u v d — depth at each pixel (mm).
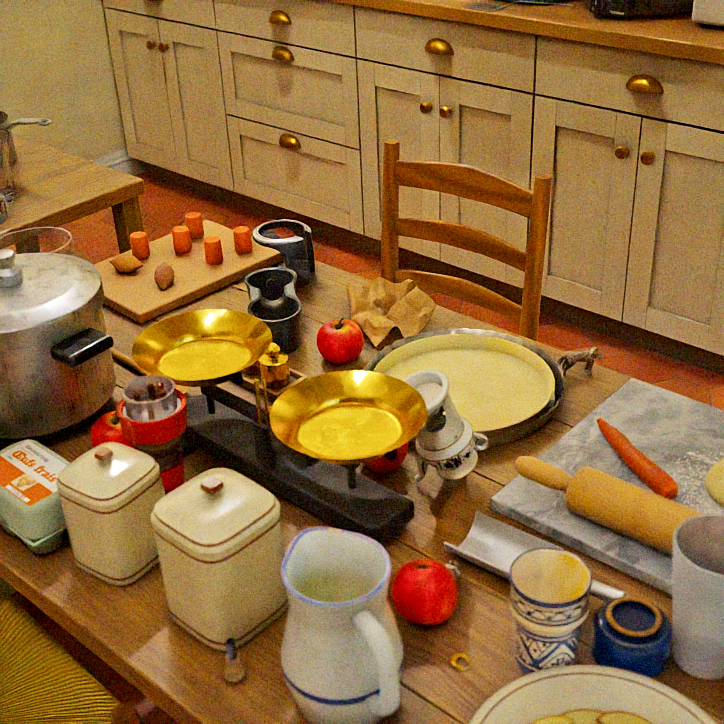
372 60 3211
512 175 3003
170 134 4039
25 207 1876
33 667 1486
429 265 3479
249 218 3959
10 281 1363
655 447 1320
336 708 946
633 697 991
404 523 1215
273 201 3783
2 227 1803
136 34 3938
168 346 1363
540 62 2785
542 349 1518
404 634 1092
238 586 1046
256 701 1025
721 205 2611
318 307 1716
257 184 3808
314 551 980
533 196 1854
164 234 3866
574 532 1189
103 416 1362
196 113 3889
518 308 1979
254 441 1280
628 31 2576
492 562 1177
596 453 1314
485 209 3134
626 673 1008
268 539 1058
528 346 1537
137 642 1098
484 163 3065
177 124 3983
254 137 3708
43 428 1377
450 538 1217
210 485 1041
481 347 1564
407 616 1081
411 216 3355
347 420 1209
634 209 2776
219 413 1389
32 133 3999
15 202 1898
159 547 1066
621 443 1295
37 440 1397
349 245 3708
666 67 2550
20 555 1224
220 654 1079
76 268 1414
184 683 1048
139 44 3951
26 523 1189
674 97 2568
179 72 3857
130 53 4013
